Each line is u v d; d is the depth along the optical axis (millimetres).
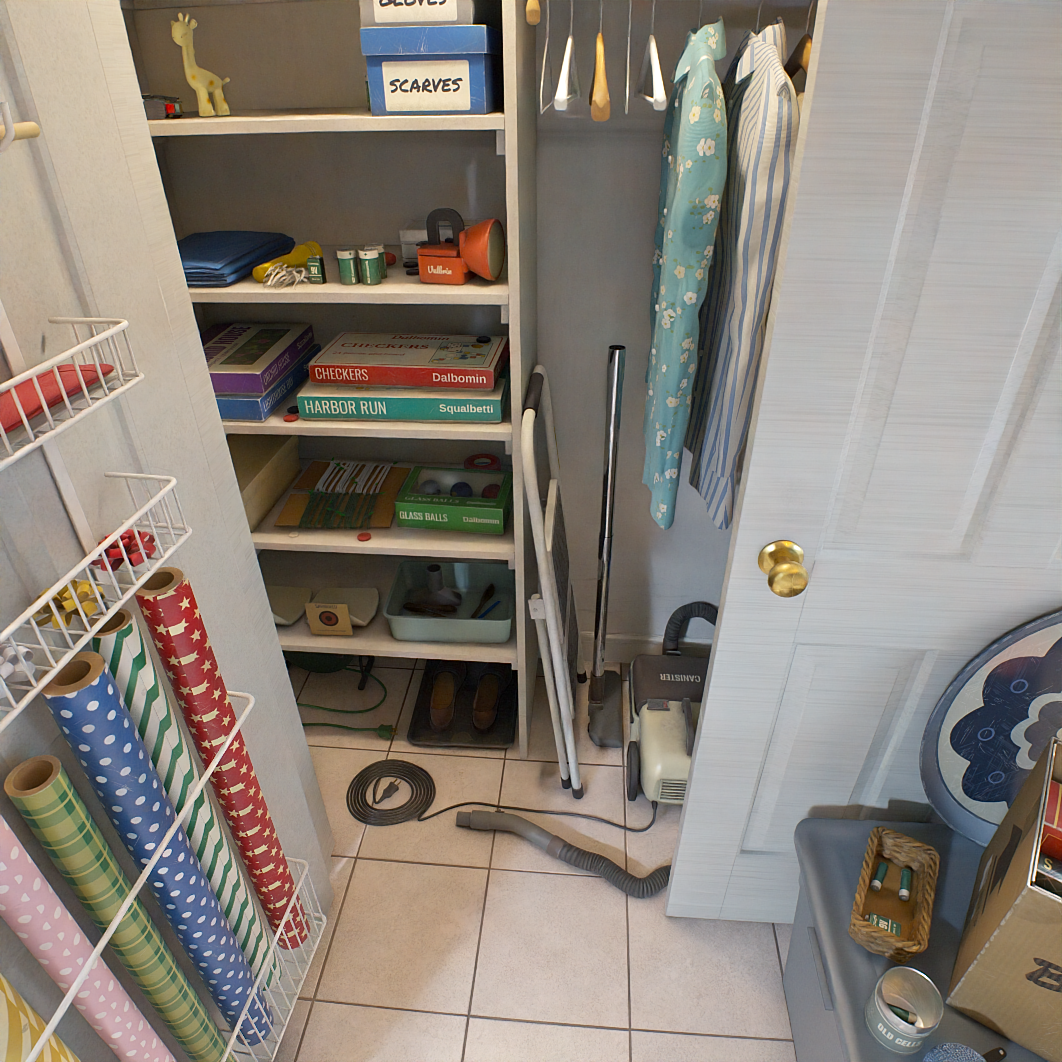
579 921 1515
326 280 1299
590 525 1933
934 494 917
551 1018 1355
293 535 1575
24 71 621
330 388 1414
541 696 2063
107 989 712
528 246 1341
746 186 990
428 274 1274
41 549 700
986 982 901
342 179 1507
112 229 751
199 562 964
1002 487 902
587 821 1720
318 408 1396
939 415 859
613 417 1507
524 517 1494
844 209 742
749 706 1148
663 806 1752
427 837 1686
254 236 1468
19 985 701
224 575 1028
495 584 1879
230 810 972
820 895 1098
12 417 562
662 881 1553
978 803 1142
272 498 1674
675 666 1883
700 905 1476
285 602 1838
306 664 2085
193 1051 924
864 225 749
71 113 679
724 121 957
